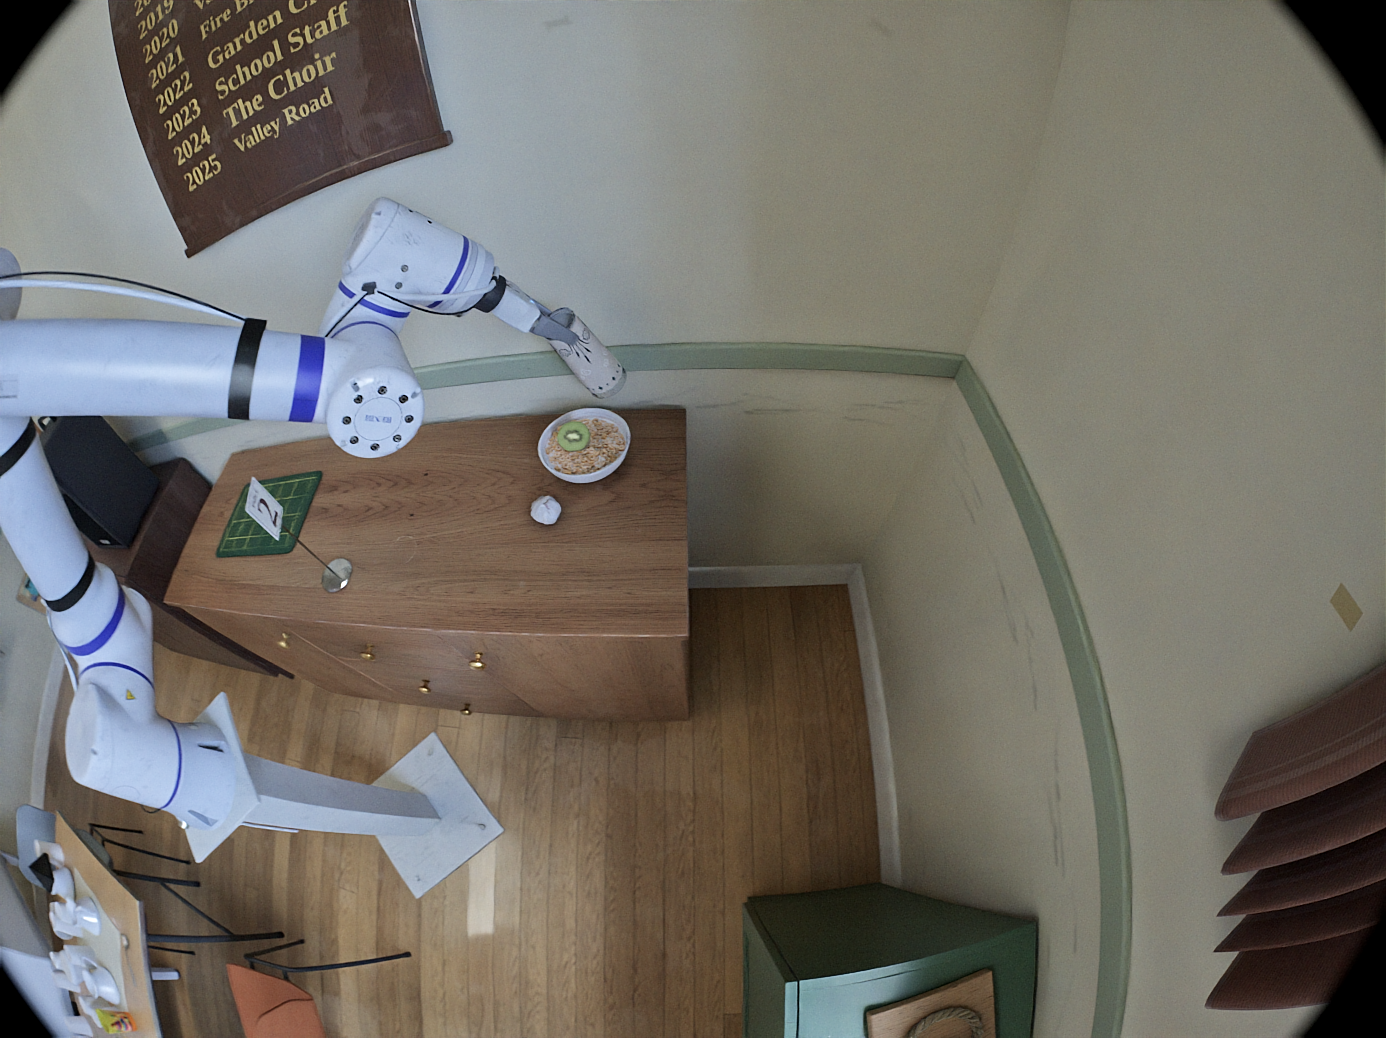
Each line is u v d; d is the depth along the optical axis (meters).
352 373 0.357
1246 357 0.229
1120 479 0.458
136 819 1.008
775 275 0.728
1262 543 0.233
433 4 0.318
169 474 0.956
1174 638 0.356
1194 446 0.326
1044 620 0.625
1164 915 0.239
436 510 0.843
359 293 0.408
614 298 0.769
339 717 1.412
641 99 0.485
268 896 0.998
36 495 0.215
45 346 0.125
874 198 0.595
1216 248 0.226
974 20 0.316
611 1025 0.897
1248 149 0.119
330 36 0.300
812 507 1.291
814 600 1.624
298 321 0.729
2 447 0.143
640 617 0.719
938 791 0.916
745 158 0.560
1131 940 0.270
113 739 0.302
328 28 0.287
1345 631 0.115
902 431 1.032
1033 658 0.646
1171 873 0.260
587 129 0.520
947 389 0.916
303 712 1.412
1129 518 0.444
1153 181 0.278
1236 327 0.233
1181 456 0.348
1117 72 0.236
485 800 1.286
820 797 1.271
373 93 0.401
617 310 0.790
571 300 0.769
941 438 0.975
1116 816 0.378
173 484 0.954
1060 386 0.565
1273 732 0.164
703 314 0.799
